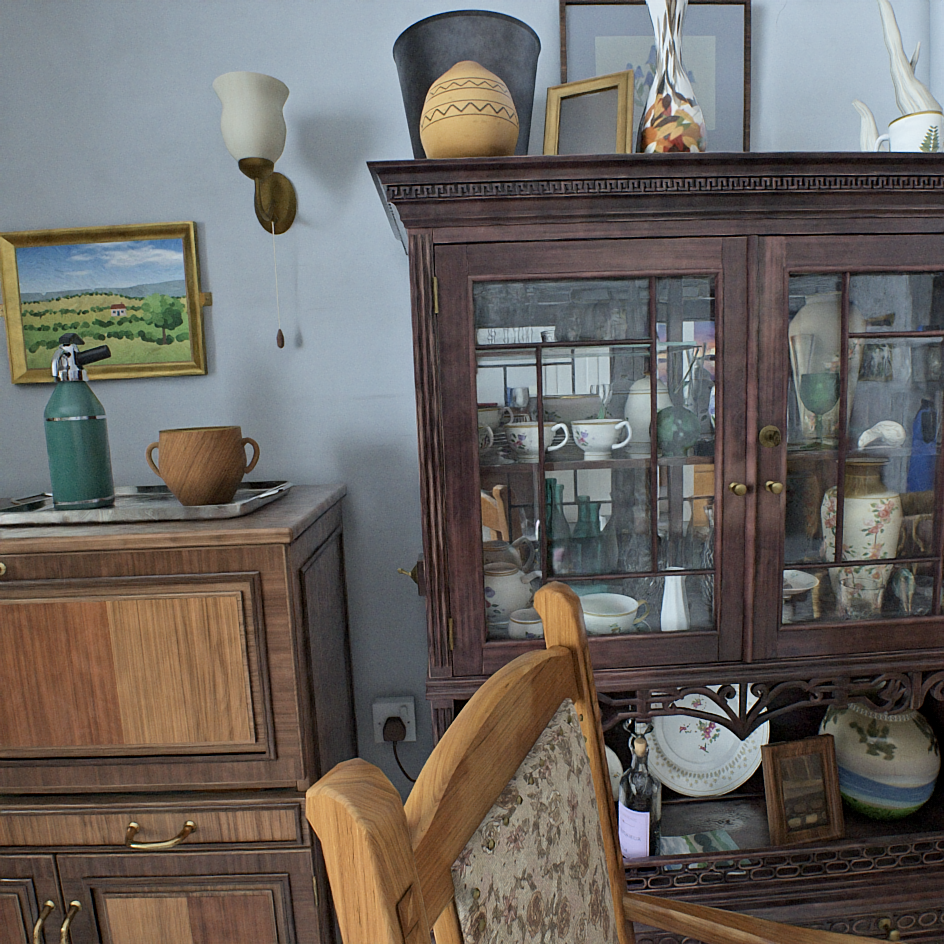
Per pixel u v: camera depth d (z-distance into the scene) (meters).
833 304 1.074
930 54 1.216
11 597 0.852
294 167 1.216
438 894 0.462
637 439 1.142
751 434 0.920
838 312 1.064
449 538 0.937
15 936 0.911
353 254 1.239
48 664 0.860
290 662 0.872
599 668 0.968
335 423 1.278
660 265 0.896
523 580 1.149
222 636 0.861
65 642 0.856
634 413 1.138
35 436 1.266
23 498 1.035
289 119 1.205
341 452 1.286
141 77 1.188
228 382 1.263
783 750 1.122
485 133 0.835
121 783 0.889
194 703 0.872
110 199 1.214
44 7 1.166
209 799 0.901
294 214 1.223
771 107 1.223
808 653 0.973
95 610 0.852
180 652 0.862
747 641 0.959
